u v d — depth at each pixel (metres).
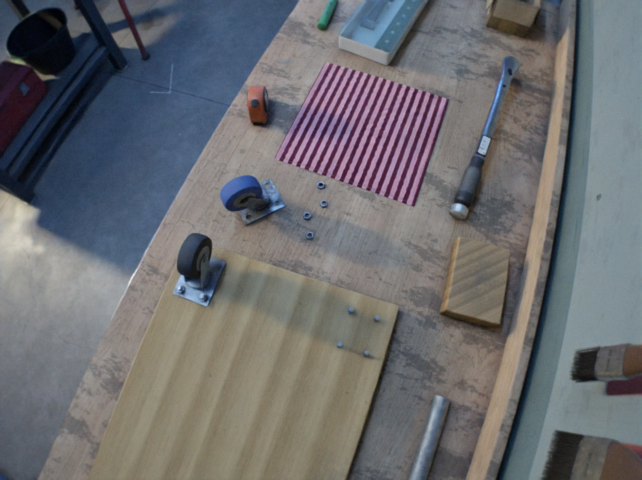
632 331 0.340
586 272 0.471
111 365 0.659
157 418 0.606
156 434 0.597
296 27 0.936
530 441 0.505
